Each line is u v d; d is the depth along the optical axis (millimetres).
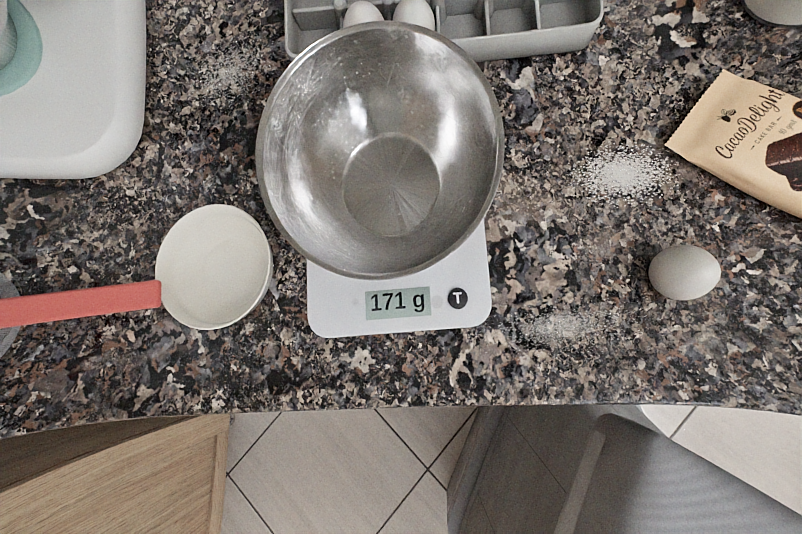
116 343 411
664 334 374
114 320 415
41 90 418
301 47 444
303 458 1244
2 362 416
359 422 1249
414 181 395
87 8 430
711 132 379
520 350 381
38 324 420
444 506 1194
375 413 1249
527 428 836
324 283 387
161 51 461
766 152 369
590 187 400
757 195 377
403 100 386
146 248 425
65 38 426
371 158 403
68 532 729
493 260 396
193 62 456
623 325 378
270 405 390
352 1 450
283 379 393
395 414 1245
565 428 707
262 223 420
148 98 453
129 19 434
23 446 908
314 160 381
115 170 442
